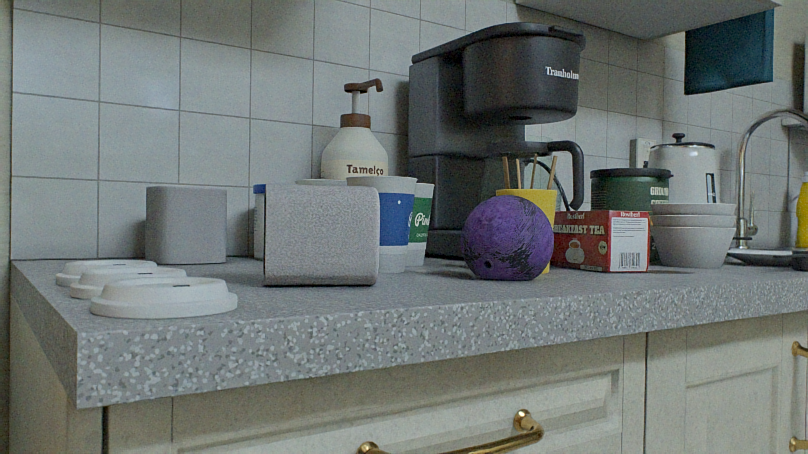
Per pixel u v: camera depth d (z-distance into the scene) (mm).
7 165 829
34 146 839
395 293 534
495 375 549
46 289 518
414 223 852
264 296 498
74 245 868
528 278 667
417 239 857
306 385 448
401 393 494
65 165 860
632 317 589
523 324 510
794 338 850
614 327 575
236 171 993
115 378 340
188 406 402
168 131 935
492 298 511
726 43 1437
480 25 1267
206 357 367
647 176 1053
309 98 1061
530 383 575
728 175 1790
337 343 415
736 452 775
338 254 560
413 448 502
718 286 670
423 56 1074
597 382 635
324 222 557
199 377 365
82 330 337
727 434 763
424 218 861
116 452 379
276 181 1031
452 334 469
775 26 1934
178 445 400
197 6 955
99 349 336
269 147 1023
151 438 390
